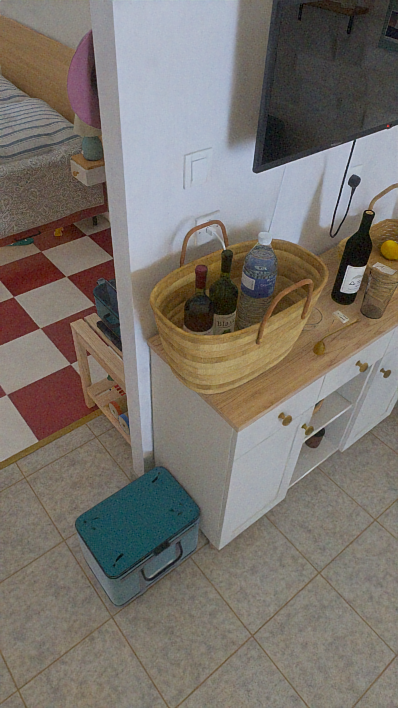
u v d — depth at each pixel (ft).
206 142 3.749
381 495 6.649
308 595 5.697
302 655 5.260
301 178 4.751
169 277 3.954
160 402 5.088
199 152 3.723
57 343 8.490
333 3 3.177
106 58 3.021
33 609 5.481
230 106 3.696
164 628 5.395
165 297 4.004
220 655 5.230
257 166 3.617
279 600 5.646
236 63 3.507
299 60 3.274
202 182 3.918
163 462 5.824
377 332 4.776
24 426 7.231
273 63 3.151
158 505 5.417
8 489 6.504
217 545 5.582
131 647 5.256
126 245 3.884
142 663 5.152
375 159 5.390
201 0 3.070
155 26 2.980
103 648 5.236
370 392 5.833
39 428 7.216
